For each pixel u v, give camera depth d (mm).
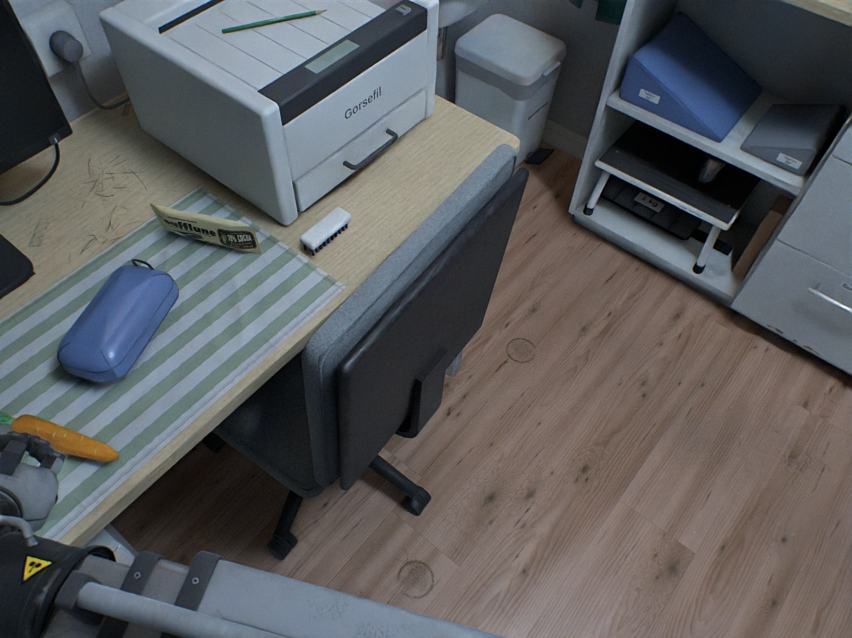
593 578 1461
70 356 830
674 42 1627
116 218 1036
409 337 862
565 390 1729
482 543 1500
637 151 1831
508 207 923
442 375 1102
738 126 1613
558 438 1651
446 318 976
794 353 1810
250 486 1565
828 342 1676
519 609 1422
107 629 430
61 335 909
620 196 1987
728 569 1478
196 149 1049
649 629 1404
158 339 908
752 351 1811
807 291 1579
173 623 400
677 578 1465
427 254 824
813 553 1502
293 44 1003
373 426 964
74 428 831
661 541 1511
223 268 982
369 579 1451
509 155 908
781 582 1465
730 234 1935
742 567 1481
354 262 995
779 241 1586
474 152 1140
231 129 933
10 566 455
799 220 1519
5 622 443
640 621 1413
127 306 866
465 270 915
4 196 1058
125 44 977
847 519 1549
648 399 1719
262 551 1480
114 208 1048
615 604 1431
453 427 1663
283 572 1455
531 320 1855
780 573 1476
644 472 1605
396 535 1506
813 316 1656
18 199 1042
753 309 1761
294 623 429
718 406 1712
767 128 1566
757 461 1627
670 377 1758
